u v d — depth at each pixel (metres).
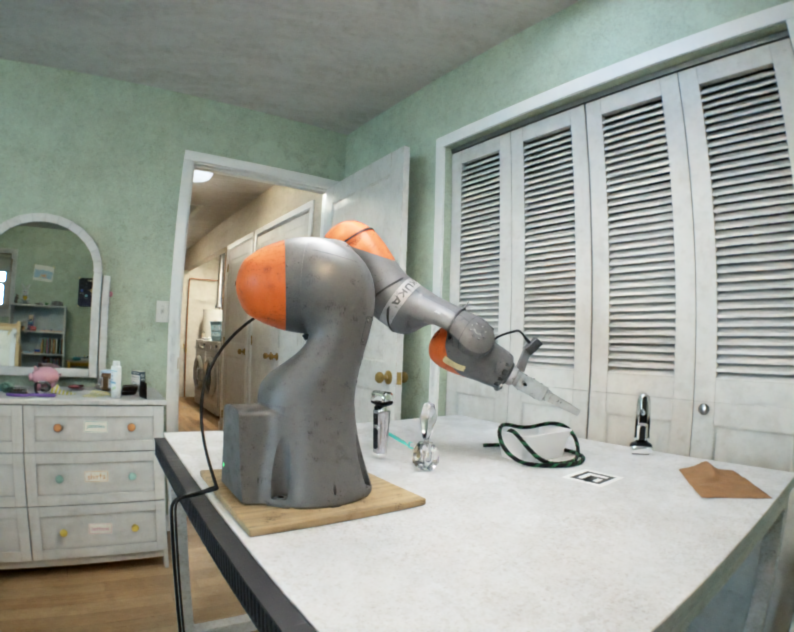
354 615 0.427
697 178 1.255
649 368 1.390
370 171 2.444
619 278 1.479
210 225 5.662
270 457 0.721
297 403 0.738
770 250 1.081
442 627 0.410
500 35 1.848
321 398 0.747
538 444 1.077
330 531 0.645
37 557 1.544
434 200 2.235
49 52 1.820
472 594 0.475
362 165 2.815
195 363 6.738
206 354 6.322
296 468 0.715
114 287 2.188
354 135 2.926
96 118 2.108
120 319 2.204
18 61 1.844
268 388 0.763
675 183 1.316
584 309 1.583
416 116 2.391
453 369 1.139
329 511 0.695
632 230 1.443
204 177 3.545
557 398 1.104
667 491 0.812
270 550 0.565
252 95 2.448
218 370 5.796
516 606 0.447
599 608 0.430
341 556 0.565
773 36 1.029
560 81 1.643
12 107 1.850
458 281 2.123
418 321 1.129
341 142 2.984
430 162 2.275
